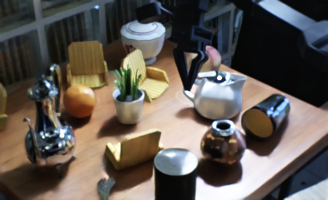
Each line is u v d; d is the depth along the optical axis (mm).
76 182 1065
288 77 1825
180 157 966
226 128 1117
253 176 1077
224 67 1445
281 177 1115
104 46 1567
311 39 775
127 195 1033
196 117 1250
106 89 1356
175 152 978
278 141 1172
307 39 775
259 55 1886
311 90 1772
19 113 1269
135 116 1217
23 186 1057
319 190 1121
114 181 1060
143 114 1262
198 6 934
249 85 1367
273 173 1084
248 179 1069
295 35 815
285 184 1429
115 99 1197
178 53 940
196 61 928
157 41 1406
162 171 934
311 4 1722
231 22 1981
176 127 1218
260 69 1893
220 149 1053
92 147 1159
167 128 1215
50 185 1059
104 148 1156
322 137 1187
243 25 1906
